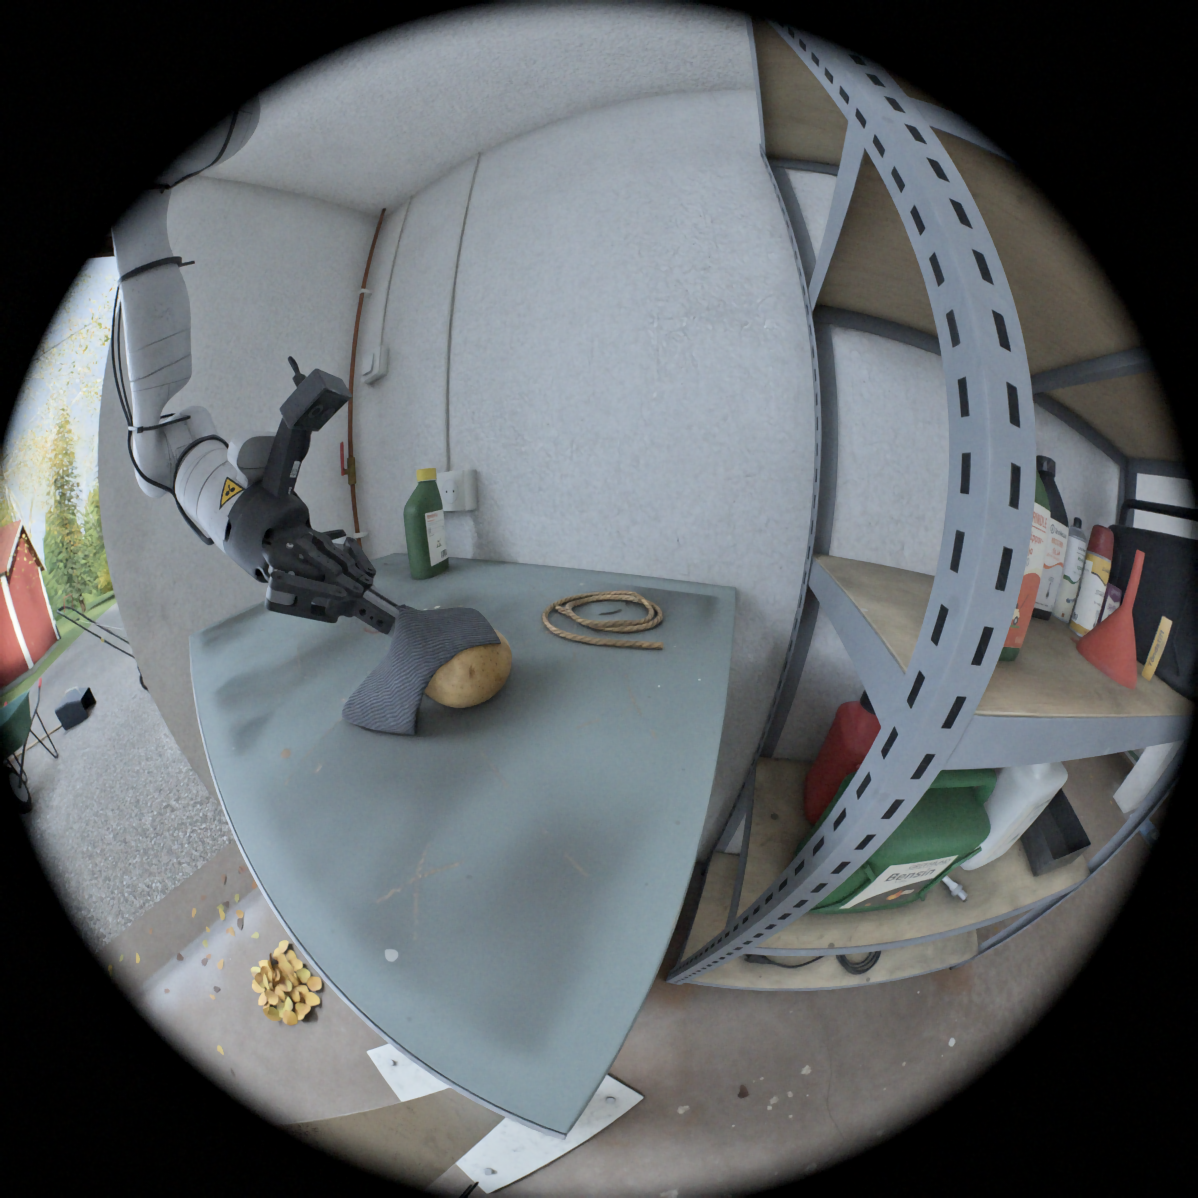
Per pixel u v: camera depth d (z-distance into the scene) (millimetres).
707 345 396
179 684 350
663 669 296
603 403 494
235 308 242
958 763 99
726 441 444
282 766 152
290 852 97
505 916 100
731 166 190
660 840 141
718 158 185
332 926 70
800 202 191
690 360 416
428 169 280
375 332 613
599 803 166
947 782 194
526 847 138
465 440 620
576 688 272
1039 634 140
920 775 111
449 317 518
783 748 570
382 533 828
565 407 520
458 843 135
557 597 472
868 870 198
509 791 172
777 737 561
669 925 96
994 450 57
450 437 632
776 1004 300
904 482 341
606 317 432
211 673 229
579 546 602
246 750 152
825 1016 207
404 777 172
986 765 88
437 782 172
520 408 551
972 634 85
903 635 180
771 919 201
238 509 145
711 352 398
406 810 149
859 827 137
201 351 222
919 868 177
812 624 474
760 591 501
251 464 142
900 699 135
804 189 167
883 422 325
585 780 182
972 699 89
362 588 213
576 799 169
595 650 331
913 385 273
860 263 155
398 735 207
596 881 121
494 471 618
